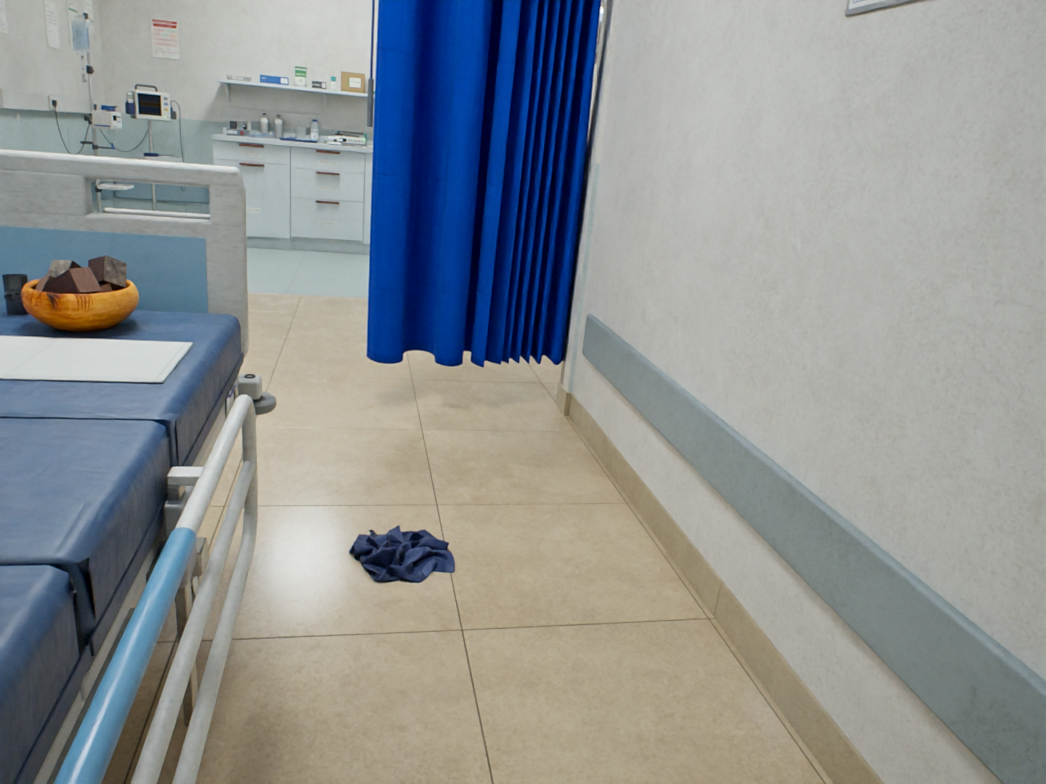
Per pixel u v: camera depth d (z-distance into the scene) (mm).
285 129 6498
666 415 2048
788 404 1512
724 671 1599
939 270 1122
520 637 1646
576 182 2768
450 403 3062
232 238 1593
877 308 1257
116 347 1264
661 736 1400
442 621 1674
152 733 710
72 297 1280
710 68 1885
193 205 6554
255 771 1235
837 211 1368
